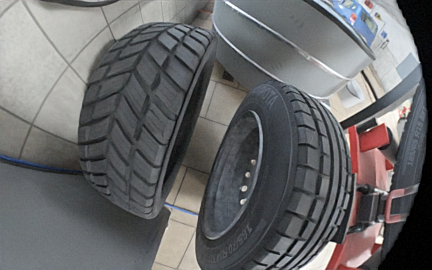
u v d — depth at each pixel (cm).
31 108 20.6
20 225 6.1
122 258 14.3
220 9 51.6
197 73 17.9
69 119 35.1
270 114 21.2
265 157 18.8
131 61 16.2
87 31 29.2
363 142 14.6
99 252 13.0
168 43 17.3
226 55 64.7
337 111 79.8
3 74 10.5
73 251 9.8
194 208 57.9
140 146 15.0
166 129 14.9
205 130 73.1
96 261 10.6
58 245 8.9
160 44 18.0
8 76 12.0
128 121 15.0
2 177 9.3
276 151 15.9
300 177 10.9
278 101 20.0
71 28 23.7
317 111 15.1
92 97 16.0
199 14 123.8
